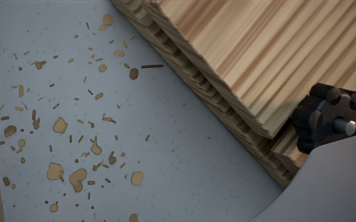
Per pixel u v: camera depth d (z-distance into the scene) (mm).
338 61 359
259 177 401
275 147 362
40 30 330
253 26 333
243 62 333
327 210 109
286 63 344
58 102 340
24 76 330
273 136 348
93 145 351
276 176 391
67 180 348
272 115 346
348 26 358
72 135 346
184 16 315
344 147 134
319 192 115
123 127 357
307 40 348
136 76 355
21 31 326
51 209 346
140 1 332
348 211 110
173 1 312
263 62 338
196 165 380
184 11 315
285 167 386
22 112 333
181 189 379
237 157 392
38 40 331
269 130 346
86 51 342
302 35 346
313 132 334
